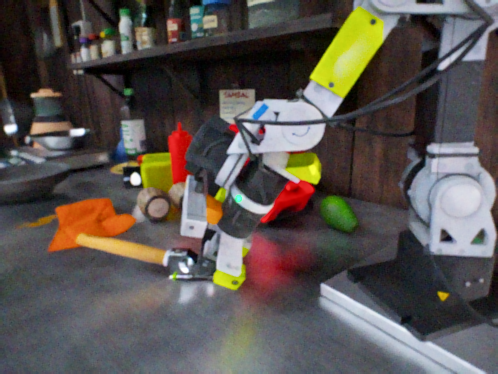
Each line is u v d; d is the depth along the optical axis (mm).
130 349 335
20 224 667
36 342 347
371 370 304
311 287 434
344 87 318
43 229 640
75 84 1805
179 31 878
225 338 348
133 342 345
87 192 875
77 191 886
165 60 951
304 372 304
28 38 2121
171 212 716
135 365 315
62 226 637
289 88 851
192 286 442
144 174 809
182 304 405
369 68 695
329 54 312
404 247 390
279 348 333
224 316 382
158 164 812
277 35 597
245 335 351
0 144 2110
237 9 906
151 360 321
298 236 586
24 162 1037
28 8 2057
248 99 942
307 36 599
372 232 596
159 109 1284
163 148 1326
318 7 744
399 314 342
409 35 630
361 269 428
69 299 419
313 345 336
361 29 303
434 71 320
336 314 381
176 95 1188
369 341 339
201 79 1056
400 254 398
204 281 453
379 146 717
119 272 480
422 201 345
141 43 1038
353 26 303
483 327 333
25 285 452
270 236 588
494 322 313
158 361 320
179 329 362
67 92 1915
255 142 331
